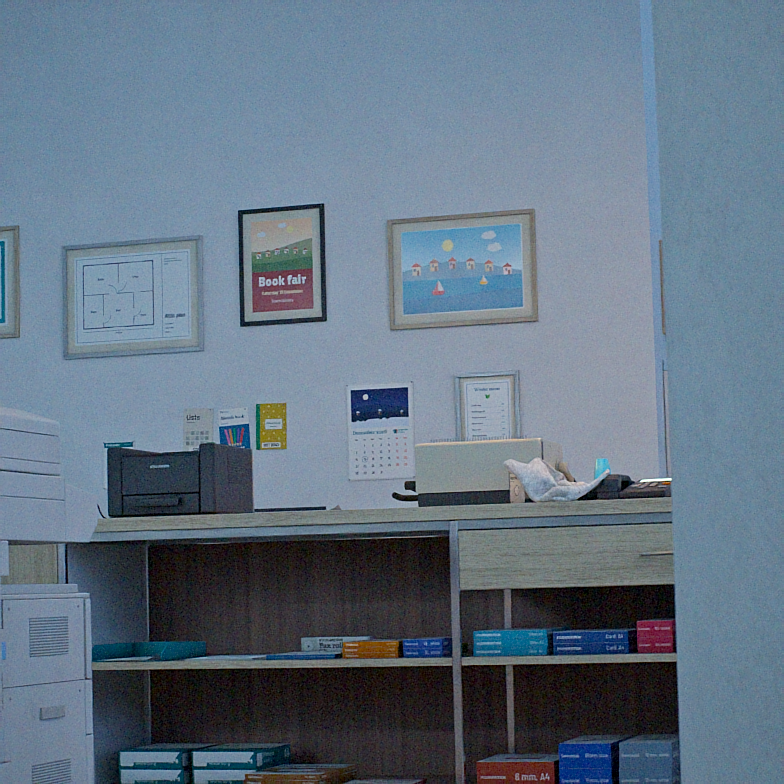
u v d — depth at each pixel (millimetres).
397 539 6610
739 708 1160
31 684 4213
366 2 9512
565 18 9228
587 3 9204
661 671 6330
